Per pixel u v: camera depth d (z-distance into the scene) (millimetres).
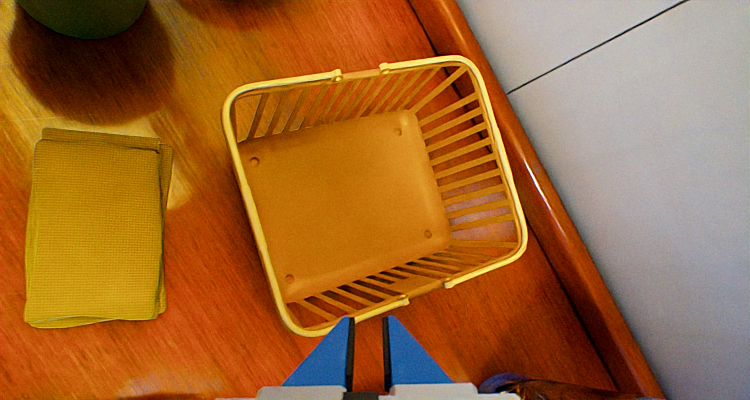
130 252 293
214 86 340
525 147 404
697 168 315
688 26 278
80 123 303
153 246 300
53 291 275
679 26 282
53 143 287
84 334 291
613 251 405
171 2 335
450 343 392
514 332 419
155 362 304
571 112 368
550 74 366
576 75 349
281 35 365
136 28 323
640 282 400
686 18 277
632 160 349
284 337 339
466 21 396
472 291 407
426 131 407
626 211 375
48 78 299
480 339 404
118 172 295
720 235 326
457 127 420
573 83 354
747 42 260
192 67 335
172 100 327
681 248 354
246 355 327
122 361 297
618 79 326
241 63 350
